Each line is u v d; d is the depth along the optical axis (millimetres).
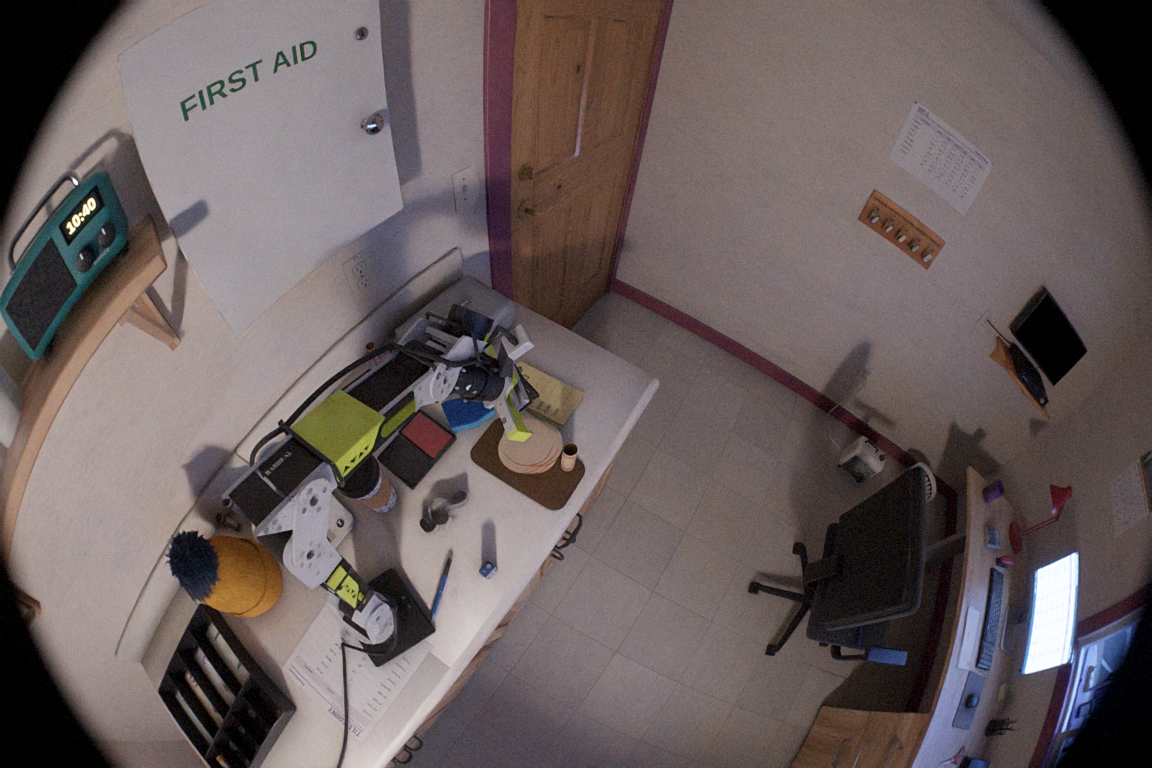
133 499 336
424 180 741
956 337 1242
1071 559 442
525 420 775
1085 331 590
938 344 1338
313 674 460
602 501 1668
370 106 393
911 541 679
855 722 853
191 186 228
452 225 915
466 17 507
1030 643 449
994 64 349
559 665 1259
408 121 598
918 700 992
